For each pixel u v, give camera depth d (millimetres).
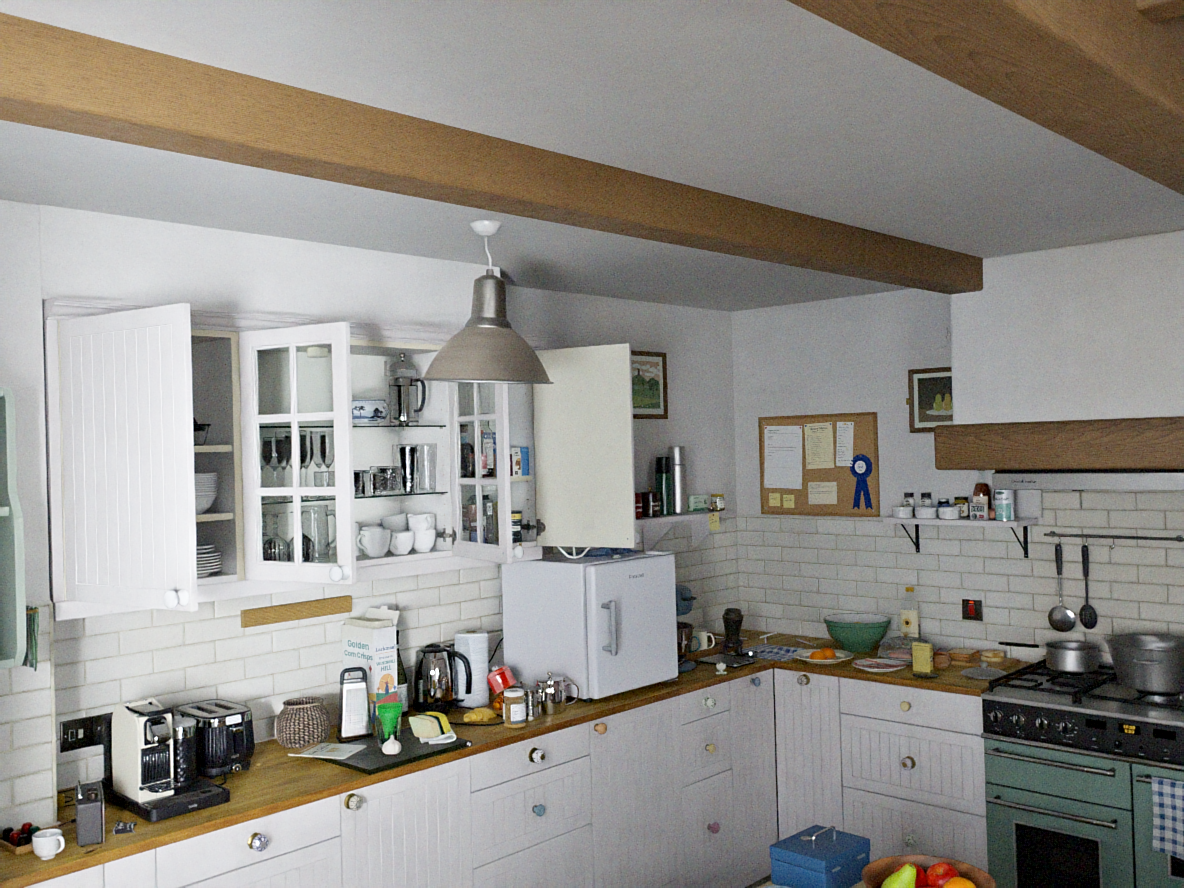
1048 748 3768
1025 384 3955
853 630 4733
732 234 2926
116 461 2723
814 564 5184
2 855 2603
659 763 4102
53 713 2814
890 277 3660
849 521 5054
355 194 2799
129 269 2989
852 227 3380
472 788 3444
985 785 3999
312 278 3402
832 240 3293
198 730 3168
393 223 3163
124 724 2906
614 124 2251
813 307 5175
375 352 3787
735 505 5489
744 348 5446
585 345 4728
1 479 2572
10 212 2774
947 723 4131
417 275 3697
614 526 3908
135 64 1761
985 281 4049
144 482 2662
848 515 5044
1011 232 3569
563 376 4000
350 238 3367
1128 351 3718
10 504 2536
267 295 3288
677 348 5185
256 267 3264
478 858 3455
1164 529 4154
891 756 4290
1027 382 3950
